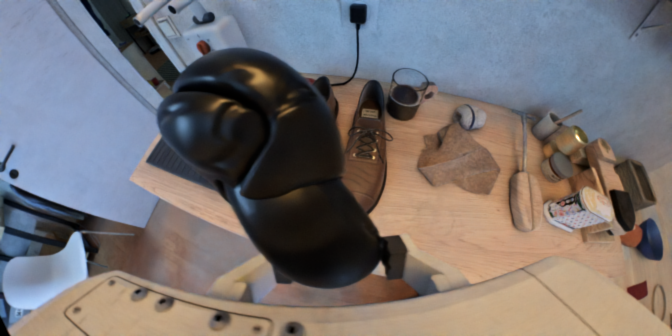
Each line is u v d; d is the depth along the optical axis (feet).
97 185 2.296
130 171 3.035
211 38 1.111
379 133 1.025
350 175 0.997
